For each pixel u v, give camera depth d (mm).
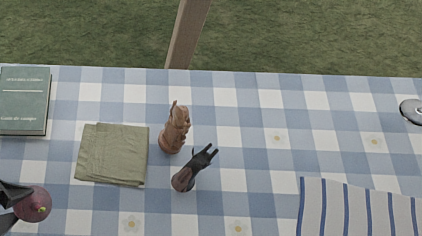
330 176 615
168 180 612
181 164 624
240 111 669
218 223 581
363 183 610
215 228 577
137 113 667
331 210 590
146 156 620
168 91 688
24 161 626
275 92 687
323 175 616
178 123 543
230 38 1779
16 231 575
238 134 649
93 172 607
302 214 586
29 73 672
